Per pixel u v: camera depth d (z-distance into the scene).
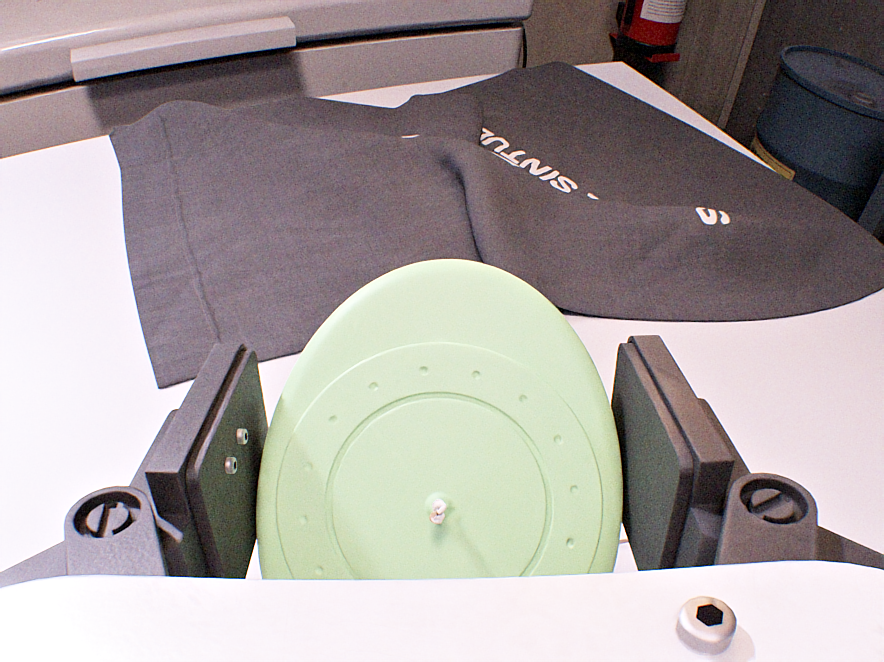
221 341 0.373
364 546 0.115
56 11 0.689
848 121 1.378
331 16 0.755
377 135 0.499
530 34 1.595
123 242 0.434
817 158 1.467
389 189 0.467
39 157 0.506
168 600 0.055
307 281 0.414
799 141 1.482
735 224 0.433
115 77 0.707
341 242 0.443
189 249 0.429
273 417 0.122
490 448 0.117
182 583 0.057
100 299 0.394
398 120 0.563
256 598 0.056
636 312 0.414
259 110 0.565
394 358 0.121
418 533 0.115
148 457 0.105
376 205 0.458
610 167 0.538
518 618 0.053
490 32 0.858
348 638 0.052
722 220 0.434
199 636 0.052
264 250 0.433
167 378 0.352
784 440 0.351
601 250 0.447
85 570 0.076
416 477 0.117
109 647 0.050
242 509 0.112
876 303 0.444
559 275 0.426
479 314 0.123
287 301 0.400
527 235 0.436
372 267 0.427
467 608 0.055
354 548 0.115
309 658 0.050
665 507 0.098
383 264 0.430
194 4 0.702
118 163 0.501
